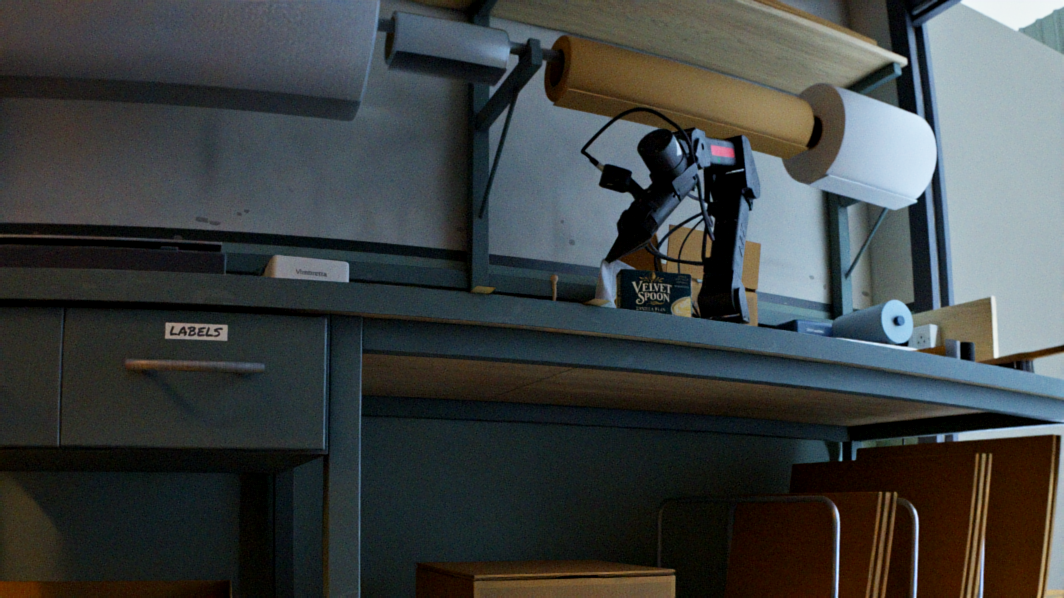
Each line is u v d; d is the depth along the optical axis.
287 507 1.648
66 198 1.543
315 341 0.949
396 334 1.004
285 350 0.938
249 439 0.929
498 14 1.811
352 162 1.737
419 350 1.014
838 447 2.199
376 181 1.756
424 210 1.794
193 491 1.655
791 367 1.203
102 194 1.567
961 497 1.473
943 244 2.044
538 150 1.879
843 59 1.902
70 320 0.857
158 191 1.604
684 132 1.234
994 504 1.629
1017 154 2.478
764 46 1.885
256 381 0.929
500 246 1.856
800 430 2.068
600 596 1.315
